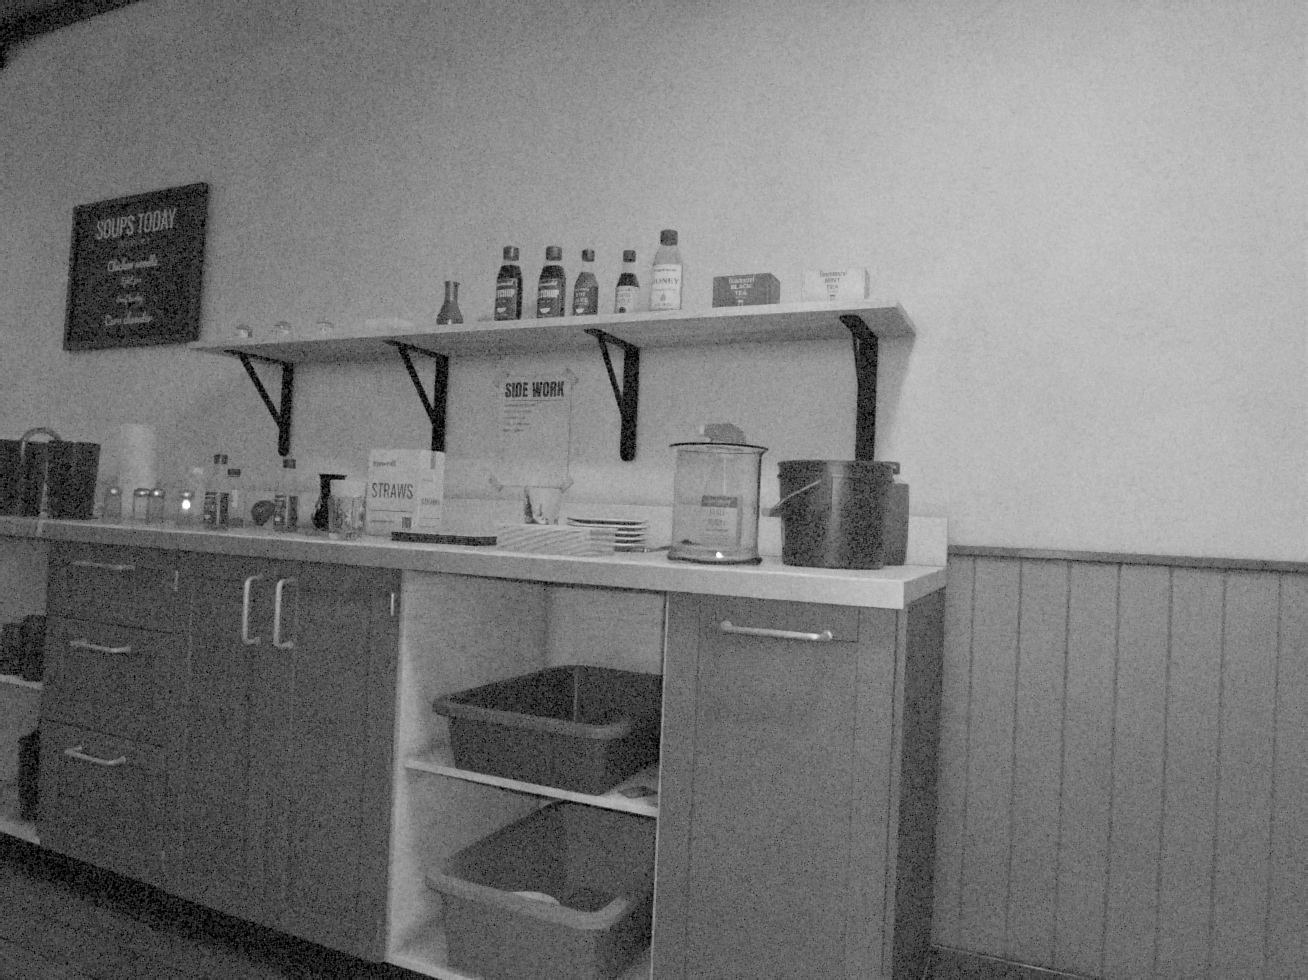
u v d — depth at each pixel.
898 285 1.877
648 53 2.149
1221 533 1.613
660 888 1.418
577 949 1.500
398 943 1.682
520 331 1.988
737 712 1.386
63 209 3.093
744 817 1.373
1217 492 1.619
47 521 2.089
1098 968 1.660
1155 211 1.680
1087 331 1.722
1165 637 1.641
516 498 2.249
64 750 2.067
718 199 2.056
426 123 2.425
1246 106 1.623
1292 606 1.560
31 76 3.220
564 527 1.573
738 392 2.015
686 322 1.824
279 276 2.630
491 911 1.570
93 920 1.956
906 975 1.437
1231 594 1.600
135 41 2.972
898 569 1.583
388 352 2.332
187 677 1.891
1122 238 1.703
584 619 2.115
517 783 1.580
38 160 3.172
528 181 2.277
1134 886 1.643
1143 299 1.683
